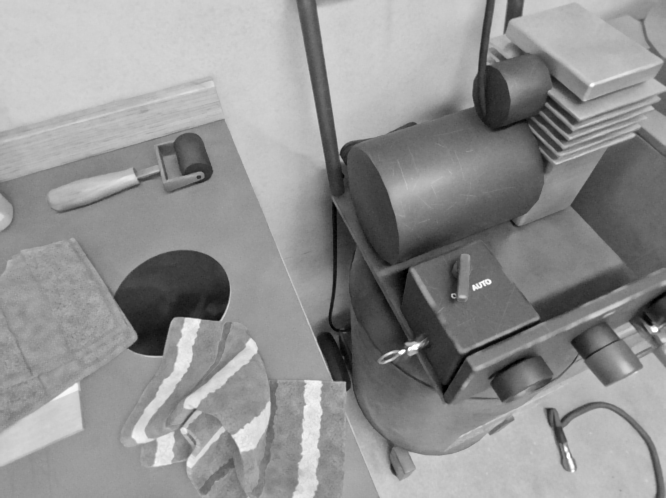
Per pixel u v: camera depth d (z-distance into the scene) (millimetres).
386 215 457
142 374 359
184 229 444
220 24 483
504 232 577
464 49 654
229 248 429
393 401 700
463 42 642
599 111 411
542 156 474
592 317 378
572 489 1043
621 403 1152
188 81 519
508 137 466
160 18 454
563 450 1070
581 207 731
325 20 529
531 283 532
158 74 498
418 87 676
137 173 467
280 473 291
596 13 707
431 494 1045
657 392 1166
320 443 319
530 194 487
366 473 313
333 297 1018
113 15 435
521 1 546
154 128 512
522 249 561
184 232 441
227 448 320
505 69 423
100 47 453
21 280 374
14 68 436
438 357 442
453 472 1071
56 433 330
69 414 338
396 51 607
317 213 821
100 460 322
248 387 307
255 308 390
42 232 447
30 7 403
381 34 576
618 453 1085
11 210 456
